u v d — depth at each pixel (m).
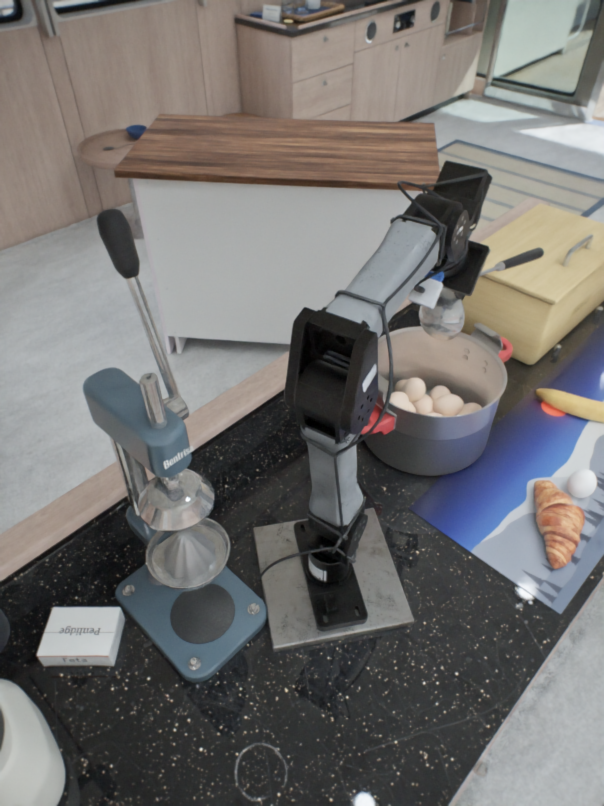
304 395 0.653
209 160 2.279
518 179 4.154
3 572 0.819
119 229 0.563
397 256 0.673
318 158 2.288
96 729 0.791
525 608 0.910
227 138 2.438
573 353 1.346
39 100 3.263
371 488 1.075
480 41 5.036
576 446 1.144
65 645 0.835
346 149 2.349
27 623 0.896
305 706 0.809
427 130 2.485
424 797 0.736
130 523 0.821
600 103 5.224
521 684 0.831
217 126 2.534
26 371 2.719
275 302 2.553
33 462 2.327
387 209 2.223
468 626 0.890
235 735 0.784
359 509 0.842
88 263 3.397
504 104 5.258
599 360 1.328
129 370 2.723
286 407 1.155
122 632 0.885
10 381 2.670
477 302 1.328
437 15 4.486
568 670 1.750
